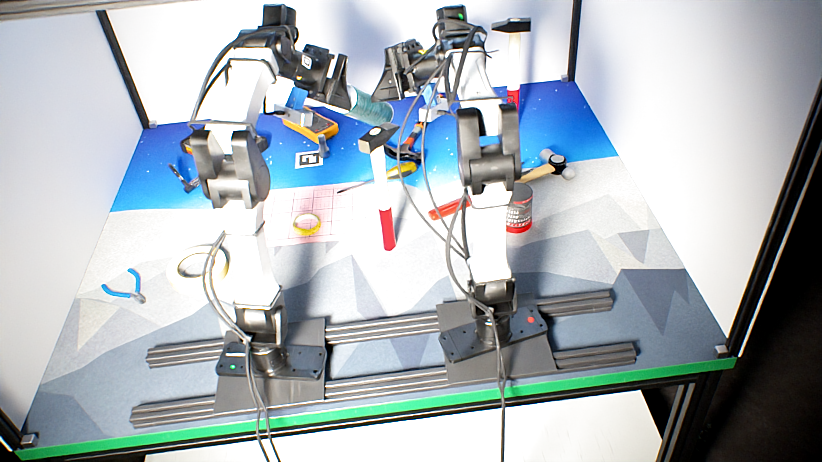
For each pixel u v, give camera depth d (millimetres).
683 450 1468
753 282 1102
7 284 1221
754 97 1067
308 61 1230
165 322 1388
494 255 1117
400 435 1701
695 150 1296
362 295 1411
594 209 1576
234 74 1066
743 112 1106
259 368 1206
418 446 1674
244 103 1029
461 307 1317
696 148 1291
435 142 1839
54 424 1213
